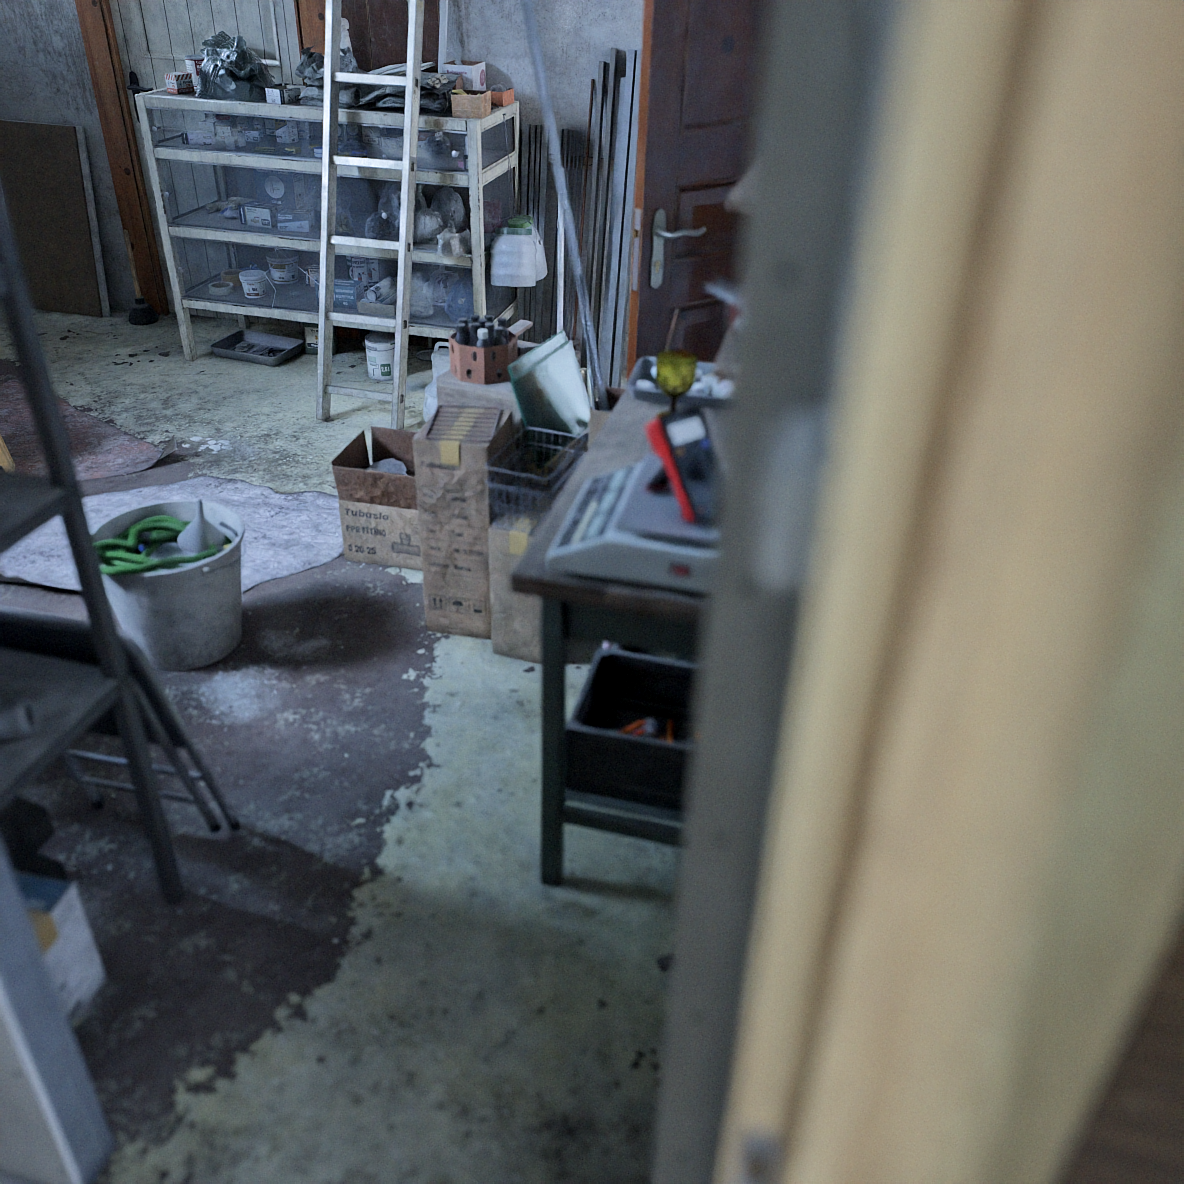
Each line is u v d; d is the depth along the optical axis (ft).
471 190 13.262
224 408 14.269
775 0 2.003
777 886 1.998
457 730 8.867
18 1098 5.234
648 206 9.283
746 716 2.883
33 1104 5.226
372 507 10.668
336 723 8.909
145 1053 6.358
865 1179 2.391
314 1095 6.157
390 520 10.703
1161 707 1.601
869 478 1.534
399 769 8.457
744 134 9.507
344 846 7.762
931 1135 2.253
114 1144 5.888
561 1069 6.325
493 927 7.181
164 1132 5.961
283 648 9.775
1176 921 2.455
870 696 1.726
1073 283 1.293
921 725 1.678
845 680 1.722
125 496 12.128
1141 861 1.754
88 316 17.178
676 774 6.948
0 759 5.678
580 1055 6.404
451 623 9.938
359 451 11.112
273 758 8.533
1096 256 1.310
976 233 1.331
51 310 17.323
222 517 9.734
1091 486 1.457
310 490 12.371
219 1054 6.361
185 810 8.032
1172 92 1.205
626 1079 6.281
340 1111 6.073
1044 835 1.778
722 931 3.341
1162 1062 2.693
